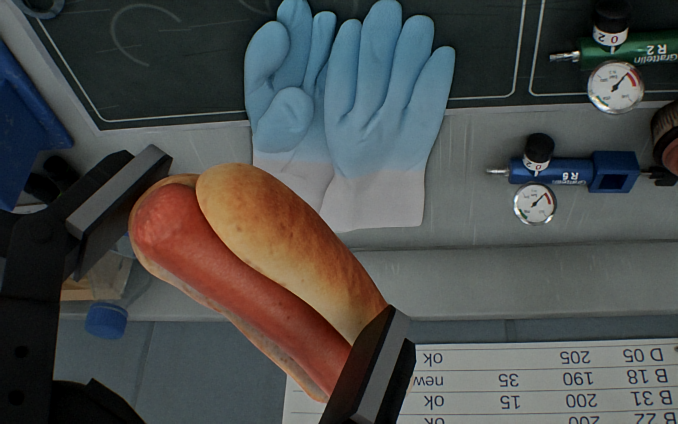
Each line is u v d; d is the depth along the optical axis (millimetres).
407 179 578
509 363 633
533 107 498
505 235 673
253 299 153
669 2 398
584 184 545
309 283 152
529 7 414
